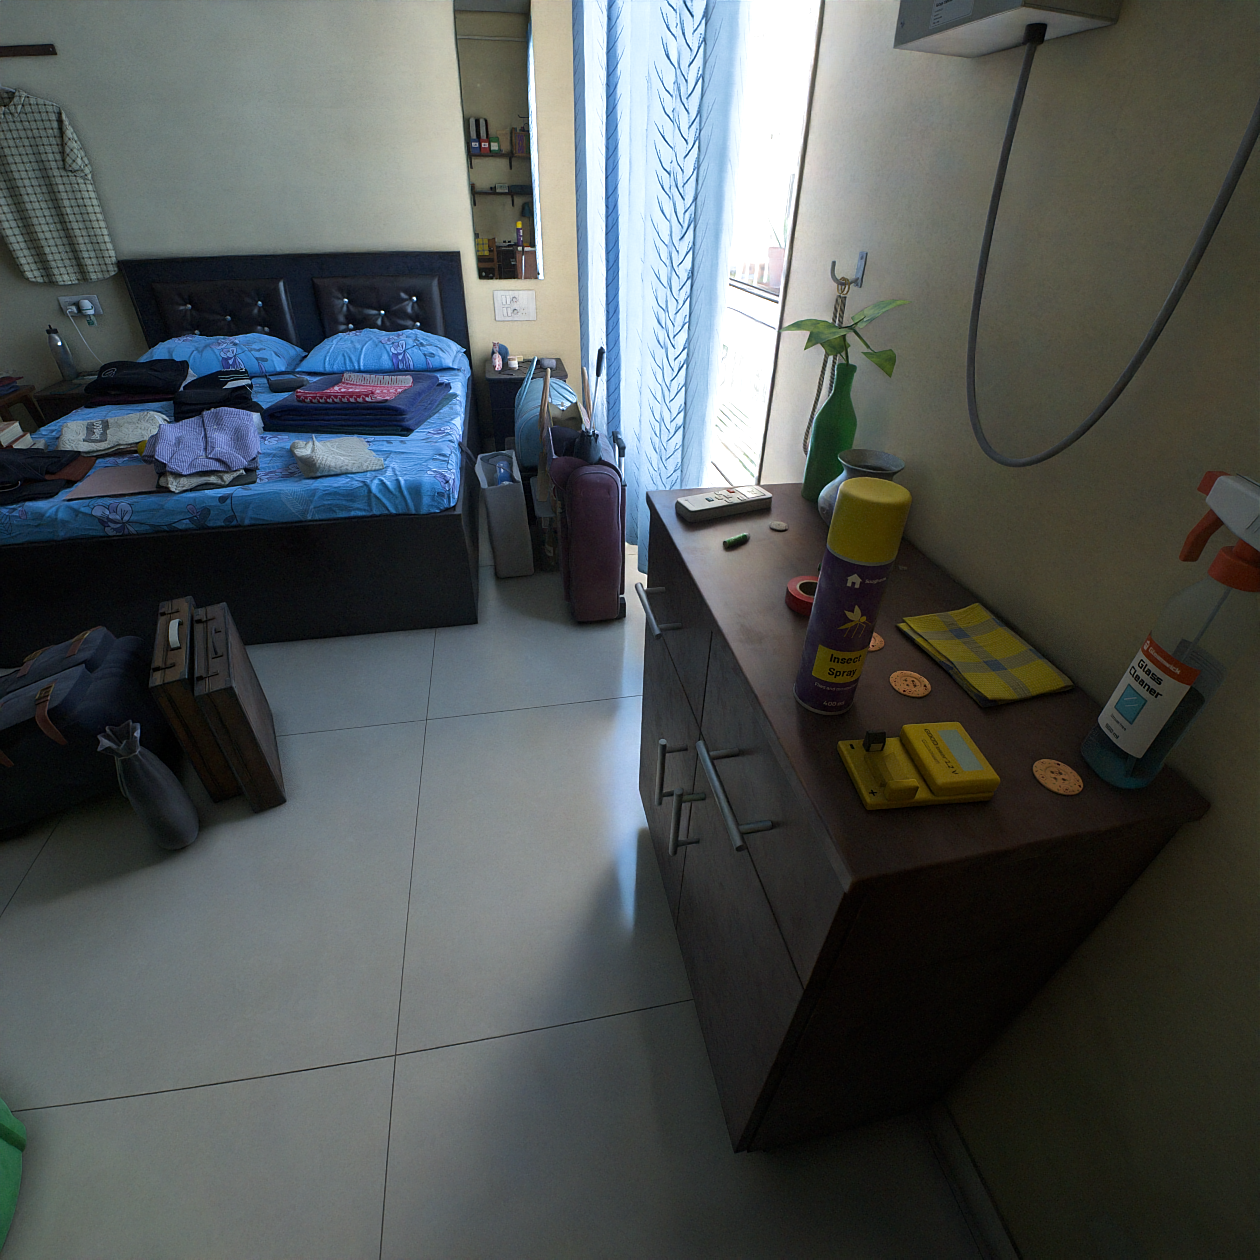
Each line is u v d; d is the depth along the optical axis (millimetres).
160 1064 994
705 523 916
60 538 1657
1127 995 601
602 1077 1009
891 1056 734
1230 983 499
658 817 1210
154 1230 819
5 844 1325
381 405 2086
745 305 1519
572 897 1278
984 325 712
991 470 728
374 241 2995
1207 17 438
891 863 452
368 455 1934
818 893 515
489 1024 1072
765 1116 776
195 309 2922
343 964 1149
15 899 1220
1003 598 729
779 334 1244
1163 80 478
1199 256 450
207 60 2485
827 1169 909
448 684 1821
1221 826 502
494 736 1652
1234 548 412
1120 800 502
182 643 1352
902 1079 806
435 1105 968
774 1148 927
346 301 3040
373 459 1840
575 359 3505
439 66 2660
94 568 1711
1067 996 677
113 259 2763
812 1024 614
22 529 1625
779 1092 727
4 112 2391
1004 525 717
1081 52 545
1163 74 478
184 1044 1022
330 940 1186
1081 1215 668
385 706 1737
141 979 1106
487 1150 921
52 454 1771
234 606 1865
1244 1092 489
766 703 595
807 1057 671
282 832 1385
